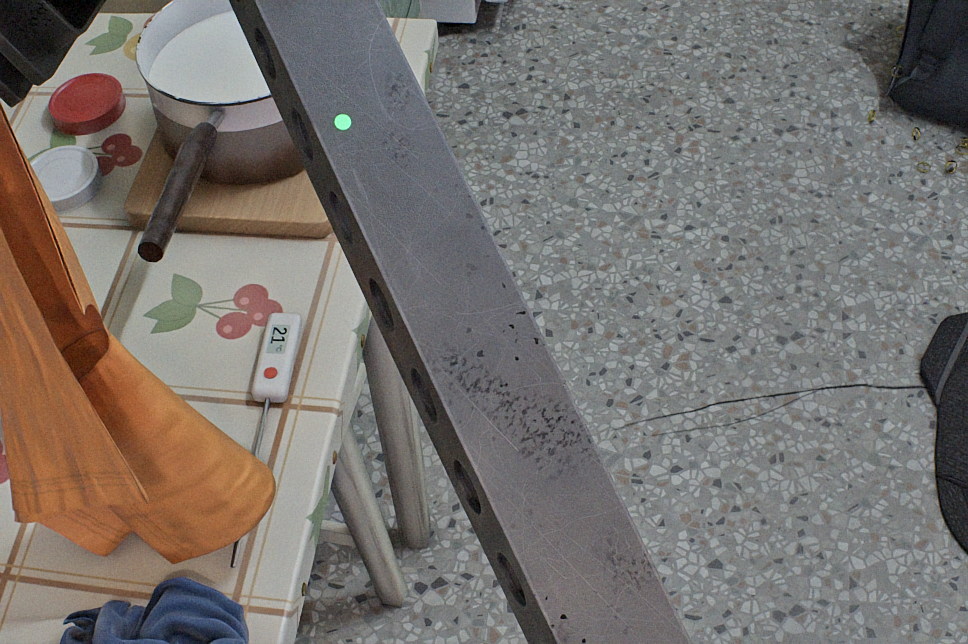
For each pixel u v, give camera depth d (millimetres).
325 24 386
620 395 1917
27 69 528
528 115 2299
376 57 386
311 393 981
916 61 2193
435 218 376
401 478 1657
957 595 1685
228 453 838
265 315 1030
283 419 967
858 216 2119
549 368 371
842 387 1907
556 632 353
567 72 2368
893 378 1913
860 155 2208
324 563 1763
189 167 956
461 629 1694
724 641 1665
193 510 841
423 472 1692
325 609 1719
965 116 2199
